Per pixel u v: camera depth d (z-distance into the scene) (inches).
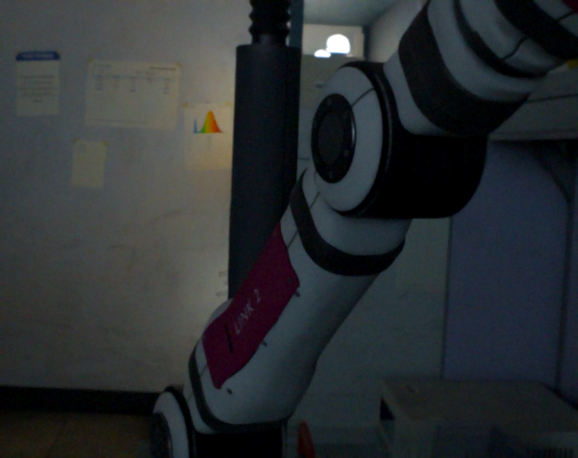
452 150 15.64
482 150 15.92
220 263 164.98
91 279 163.77
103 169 161.95
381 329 64.46
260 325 20.02
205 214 163.96
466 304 60.07
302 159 62.97
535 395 56.13
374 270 18.09
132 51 160.33
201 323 165.81
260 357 20.52
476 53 13.42
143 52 160.47
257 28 27.61
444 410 52.50
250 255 27.86
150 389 166.39
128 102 161.09
